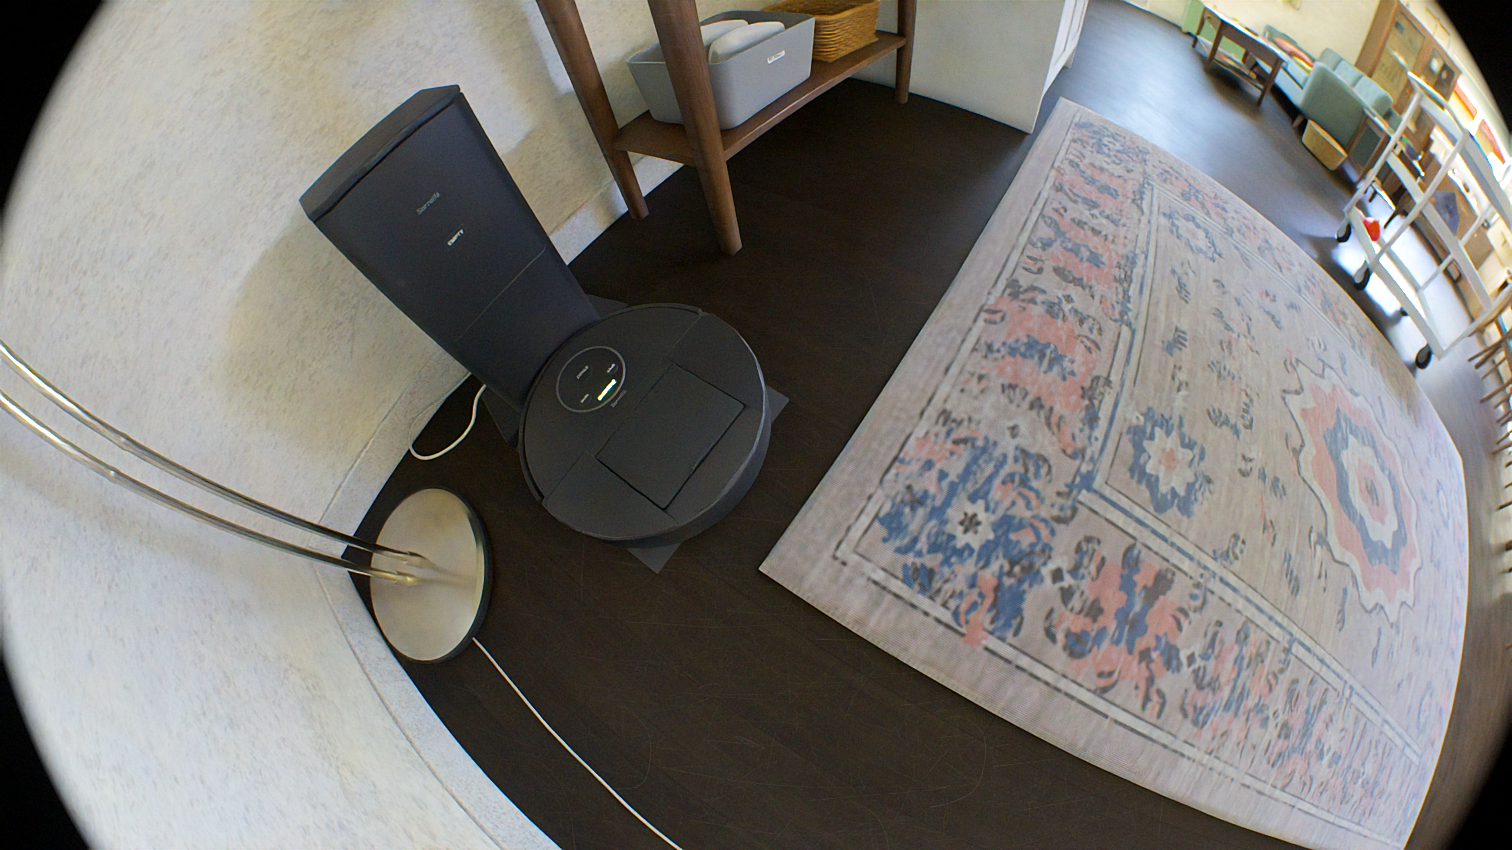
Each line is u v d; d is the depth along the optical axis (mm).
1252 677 373
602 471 529
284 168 287
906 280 714
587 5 495
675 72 451
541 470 538
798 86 682
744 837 416
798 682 496
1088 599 482
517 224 454
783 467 607
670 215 842
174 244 183
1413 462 376
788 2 705
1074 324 646
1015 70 764
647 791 449
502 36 431
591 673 518
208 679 180
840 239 765
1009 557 521
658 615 544
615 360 592
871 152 875
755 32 542
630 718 491
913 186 815
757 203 828
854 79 1047
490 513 623
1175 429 553
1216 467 517
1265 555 443
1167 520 502
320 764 248
